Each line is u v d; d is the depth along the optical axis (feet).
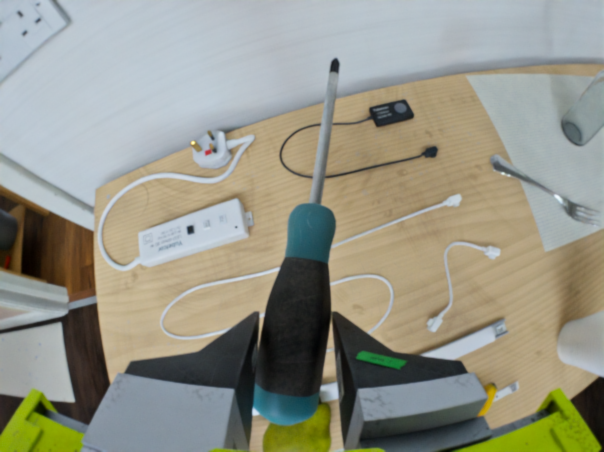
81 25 0.662
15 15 0.456
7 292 2.816
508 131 1.184
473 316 0.976
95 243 1.300
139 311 1.158
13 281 2.997
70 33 0.665
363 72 1.313
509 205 1.081
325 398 0.932
